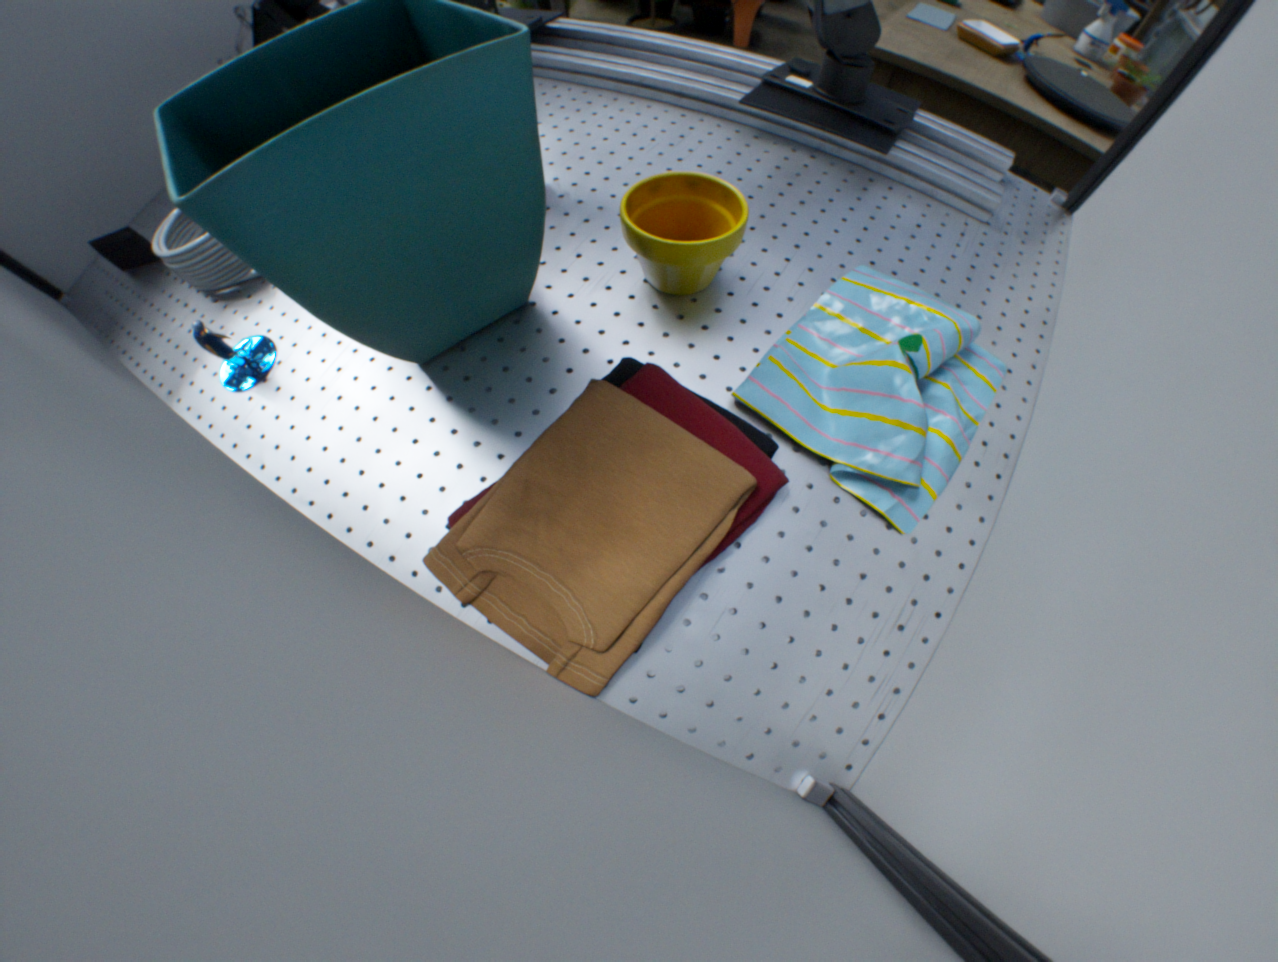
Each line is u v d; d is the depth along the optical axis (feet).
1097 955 0.294
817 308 1.430
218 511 0.834
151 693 0.288
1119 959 0.265
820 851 0.728
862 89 1.497
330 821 0.293
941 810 0.770
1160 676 0.512
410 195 0.808
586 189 1.644
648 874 0.445
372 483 1.356
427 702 0.632
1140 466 0.785
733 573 1.274
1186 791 0.359
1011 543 1.146
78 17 0.796
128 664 0.296
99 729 0.215
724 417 1.331
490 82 0.670
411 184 0.786
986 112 2.319
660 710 1.186
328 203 0.710
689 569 1.179
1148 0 2.400
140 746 0.231
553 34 1.949
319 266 0.821
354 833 0.295
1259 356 0.528
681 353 1.444
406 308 1.110
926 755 0.940
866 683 1.189
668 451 1.245
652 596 1.165
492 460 1.367
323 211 0.718
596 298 1.503
